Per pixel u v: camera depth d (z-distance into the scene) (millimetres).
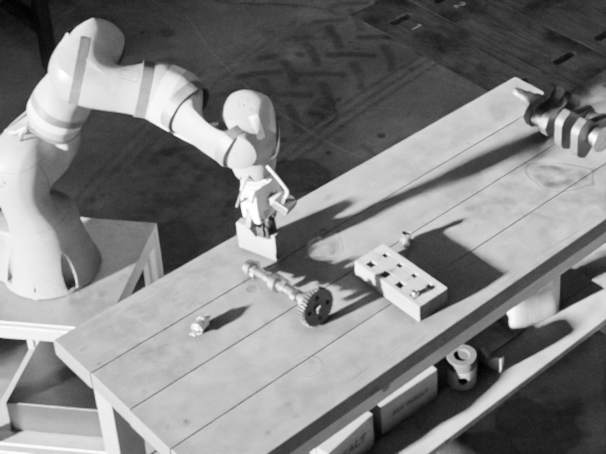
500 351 3900
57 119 3346
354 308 3315
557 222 3571
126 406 3068
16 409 3832
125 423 3364
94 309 3609
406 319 3282
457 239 3520
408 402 3670
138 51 5766
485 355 3840
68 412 3812
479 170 3756
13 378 4242
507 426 4059
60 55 3209
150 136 5268
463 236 3529
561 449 3986
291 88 5527
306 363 3168
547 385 4190
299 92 5503
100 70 3201
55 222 3582
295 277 3408
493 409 3751
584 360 4275
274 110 3307
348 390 3098
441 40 5815
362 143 5216
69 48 3217
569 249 3511
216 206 4915
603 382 4199
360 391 3106
